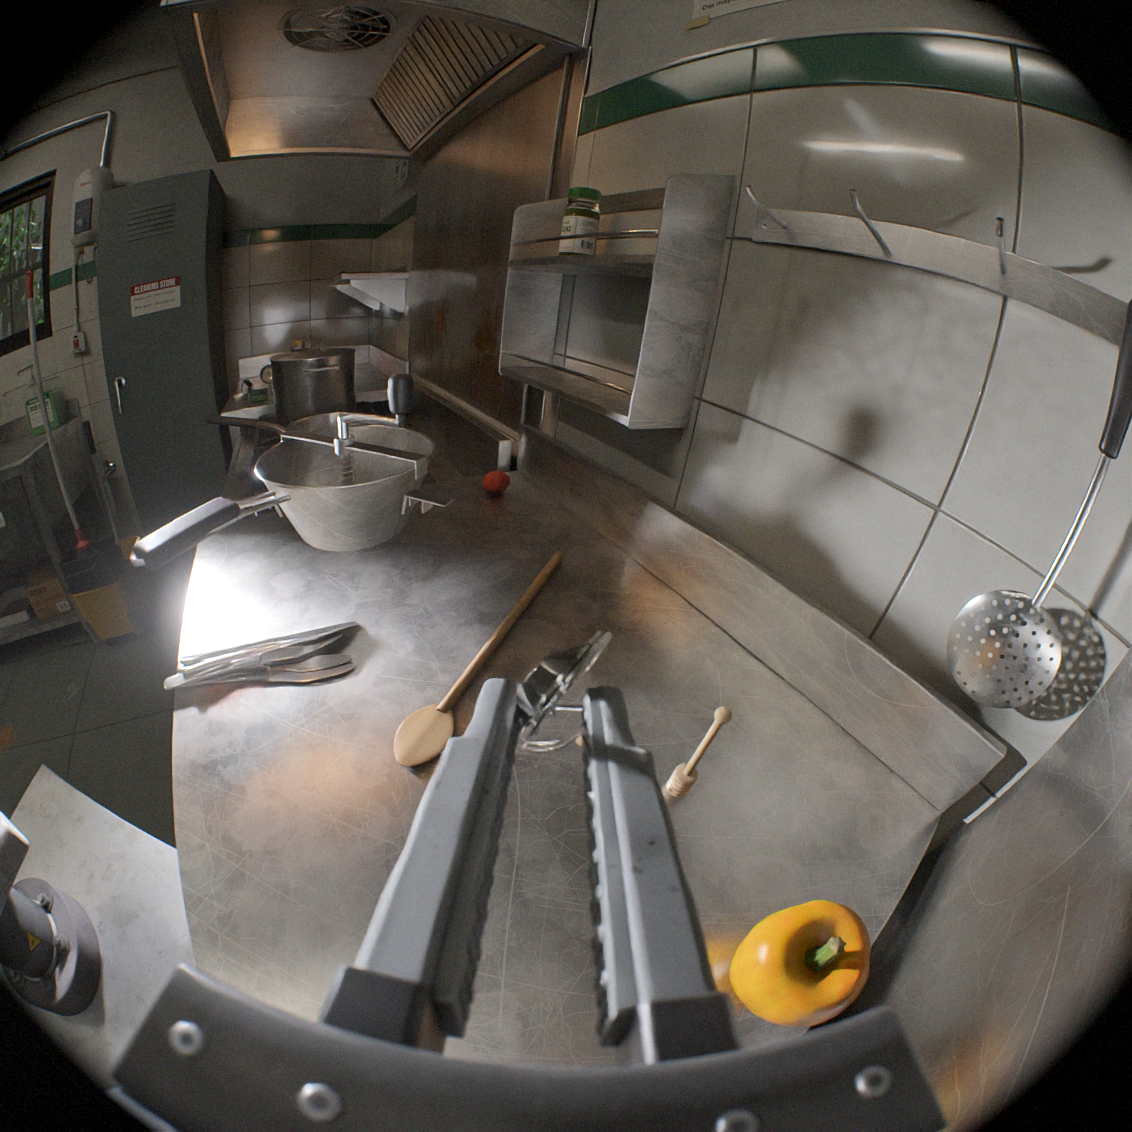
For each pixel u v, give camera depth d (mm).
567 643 472
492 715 107
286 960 168
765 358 411
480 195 798
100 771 802
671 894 55
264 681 360
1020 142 108
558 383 594
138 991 152
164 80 544
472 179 811
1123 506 149
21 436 960
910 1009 110
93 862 241
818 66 209
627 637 491
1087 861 74
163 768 917
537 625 491
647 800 78
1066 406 177
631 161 457
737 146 333
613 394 572
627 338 573
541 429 810
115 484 1448
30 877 149
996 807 221
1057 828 119
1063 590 207
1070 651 201
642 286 522
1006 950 85
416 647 436
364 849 253
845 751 368
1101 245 96
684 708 409
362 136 888
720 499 512
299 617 443
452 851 62
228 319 1470
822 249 316
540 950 213
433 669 414
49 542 922
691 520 540
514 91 590
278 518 616
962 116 136
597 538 676
